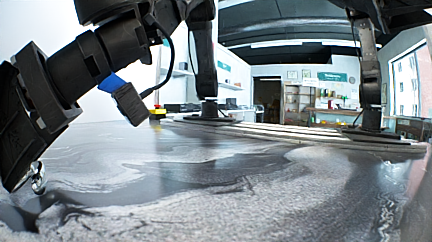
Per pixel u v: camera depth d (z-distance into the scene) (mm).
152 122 604
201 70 442
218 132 419
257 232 76
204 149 265
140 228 72
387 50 1865
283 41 3469
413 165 79
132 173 149
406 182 61
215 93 480
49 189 68
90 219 63
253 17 3364
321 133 324
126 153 211
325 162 183
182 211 97
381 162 135
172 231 75
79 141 233
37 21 183
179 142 306
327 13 2345
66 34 335
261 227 80
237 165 195
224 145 295
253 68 5742
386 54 1966
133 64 675
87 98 488
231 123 474
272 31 4031
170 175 157
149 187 126
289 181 142
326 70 4183
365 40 220
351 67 3601
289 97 4834
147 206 97
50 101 55
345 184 112
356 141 213
